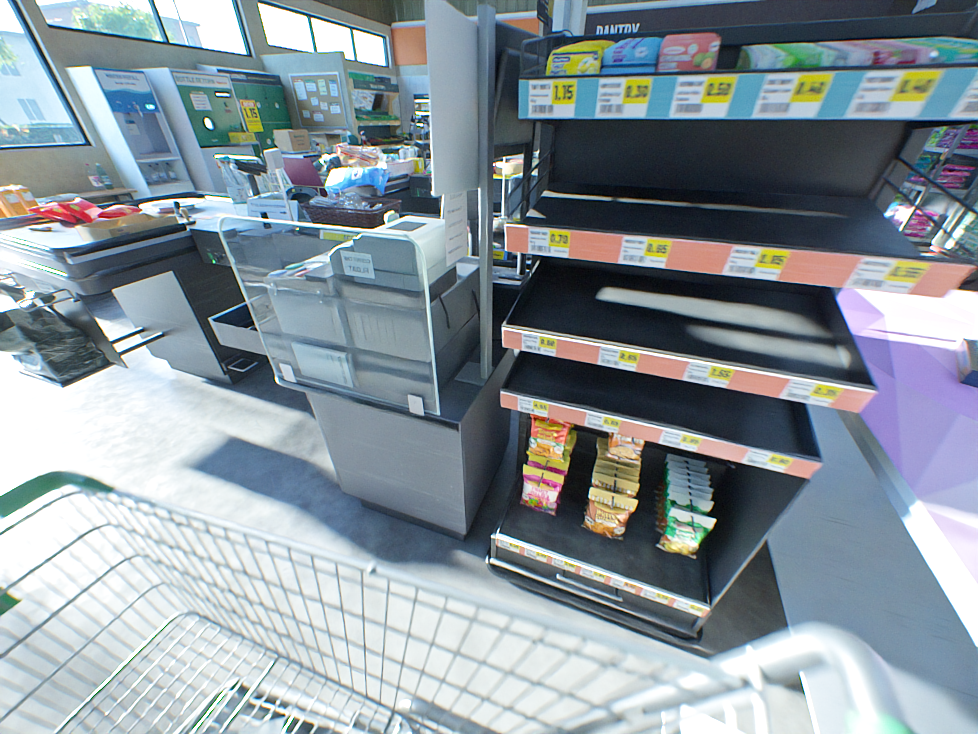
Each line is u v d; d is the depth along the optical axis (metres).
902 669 0.887
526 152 1.028
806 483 0.719
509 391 0.839
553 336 0.722
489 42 0.651
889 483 0.712
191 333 2.011
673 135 0.762
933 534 0.594
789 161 0.722
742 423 0.782
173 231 1.726
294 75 6.832
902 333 1.122
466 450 1.118
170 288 1.856
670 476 1.103
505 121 0.867
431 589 0.383
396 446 1.177
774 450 0.692
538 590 1.228
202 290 1.921
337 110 6.905
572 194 0.812
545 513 1.287
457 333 1.044
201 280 1.906
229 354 2.131
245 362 2.136
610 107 0.538
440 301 0.895
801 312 0.783
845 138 0.680
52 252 1.418
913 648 0.922
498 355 1.179
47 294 1.623
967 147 3.868
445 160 0.637
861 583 1.051
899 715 0.210
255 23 6.695
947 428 0.779
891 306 1.282
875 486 1.327
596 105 0.542
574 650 0.353
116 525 0.622
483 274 0.888
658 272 0.913
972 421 0.797
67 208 1.839
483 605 0.366
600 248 0.605
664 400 0.840
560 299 0.870
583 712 0.416
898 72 0.427
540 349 0.751
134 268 1.623
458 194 0.726
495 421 1.375
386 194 3.091
